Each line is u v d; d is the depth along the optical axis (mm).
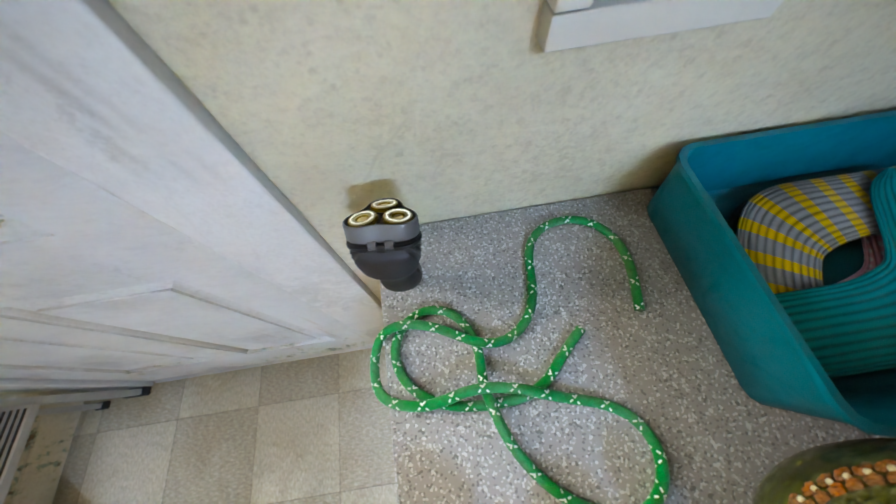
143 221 304
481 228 379
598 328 319
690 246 309
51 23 139
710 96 266
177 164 223
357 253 220
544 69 218
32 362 715
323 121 229
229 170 236
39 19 137
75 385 952
